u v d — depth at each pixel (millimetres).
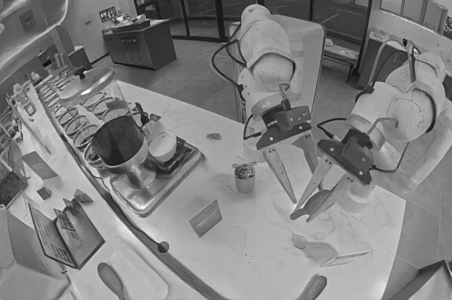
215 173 787
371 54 2007
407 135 211
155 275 358
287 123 293
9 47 2451
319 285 483
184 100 2627
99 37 4496
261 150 364
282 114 297
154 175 743
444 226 1113
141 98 1230
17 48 2660
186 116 1038
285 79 316
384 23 1881
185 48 4098
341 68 2676
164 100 1170
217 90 2701
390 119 208
